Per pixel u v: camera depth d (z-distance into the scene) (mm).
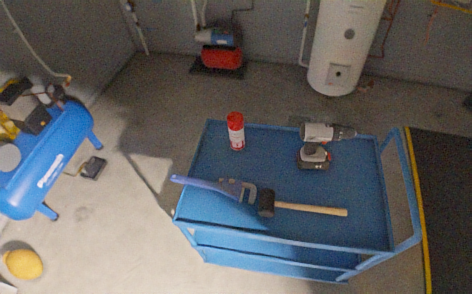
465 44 2012
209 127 1152
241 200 907
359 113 2233
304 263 1042
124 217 1749
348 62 1979
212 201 929
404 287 1374
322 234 835
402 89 2404
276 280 1461
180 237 1647
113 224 1720
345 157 1015
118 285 1474
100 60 2509
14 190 1418
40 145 1565
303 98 2384
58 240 1656
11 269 1355
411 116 2183
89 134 1979
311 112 2269
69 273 1518
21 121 1475
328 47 1949
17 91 1385
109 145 2158
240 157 1042
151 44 2948
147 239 1648
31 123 1519
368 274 1441
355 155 1018
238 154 1052
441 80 2369
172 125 2261
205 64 2589
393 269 1444
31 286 1459
